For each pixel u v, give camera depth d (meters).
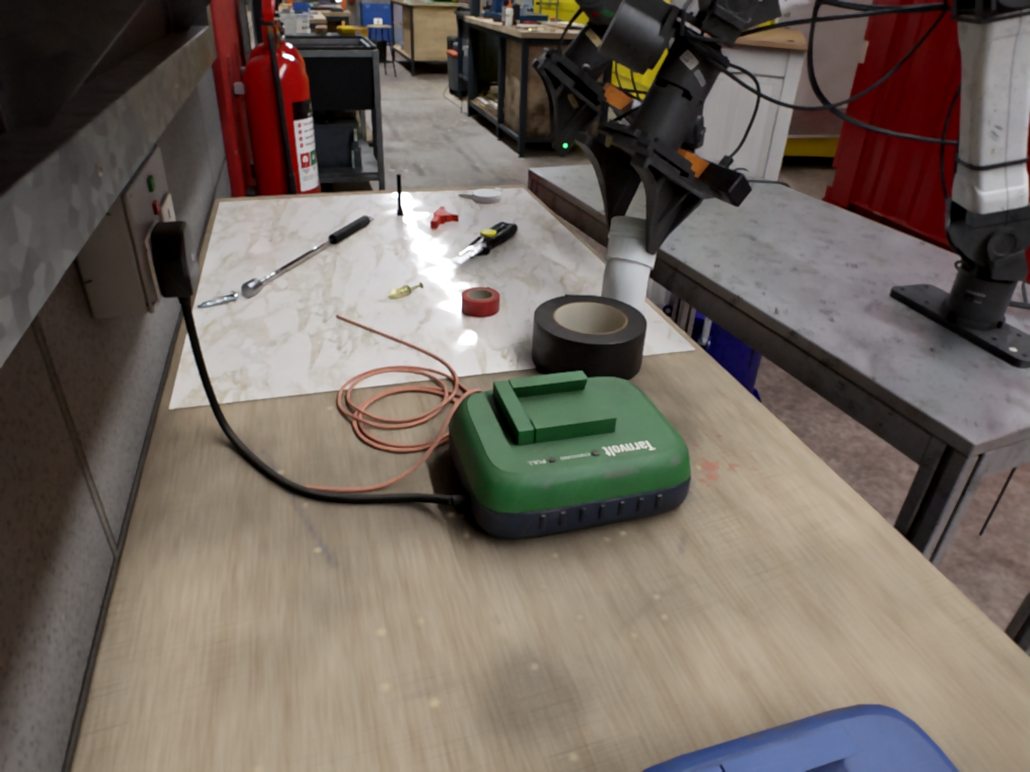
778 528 0.519
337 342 0.741
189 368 0.683
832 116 5.208
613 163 0.751
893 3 3.351
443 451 0.585
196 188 0.997
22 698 0.304
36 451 0.356
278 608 0.436
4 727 0.284
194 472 0.547
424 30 9.047
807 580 0.474
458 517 0.516
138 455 0.547
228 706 0.375
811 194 4.830
